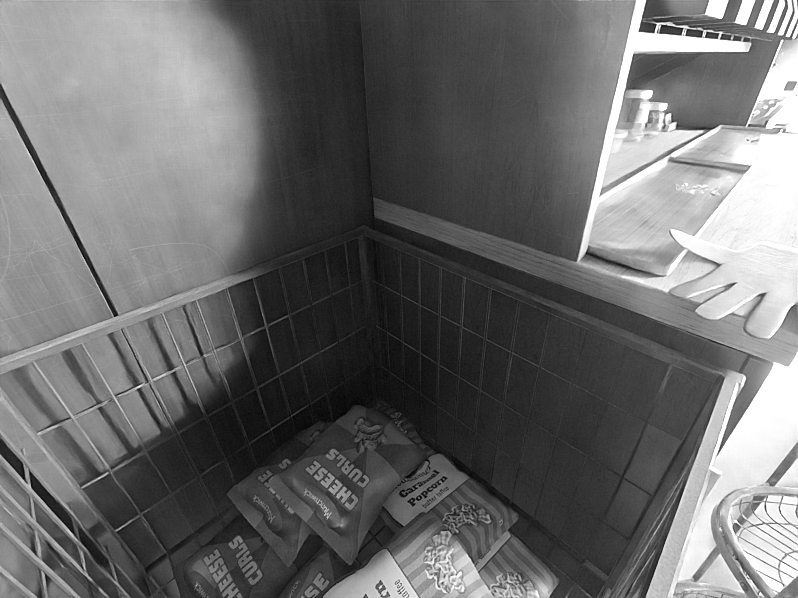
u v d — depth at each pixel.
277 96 0.479
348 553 0.497
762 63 1.083
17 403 0.398
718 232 0.501
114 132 0.378
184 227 0.454
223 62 0.424
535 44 0.375
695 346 0.376
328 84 0.523
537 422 0.573
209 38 0.407
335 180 0.586
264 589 0.502
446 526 0.513
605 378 0.462
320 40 0.493
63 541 0.480
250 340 0.576
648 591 0.198
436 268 0.603
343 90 0.542
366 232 0.630
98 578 0.532
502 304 0.535
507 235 0.485
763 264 0.414
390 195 0.614
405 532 0.471
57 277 0.385
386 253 0.680
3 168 0.333
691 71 1.195
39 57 0.326
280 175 0.519
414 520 0.486
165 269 0.455
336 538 0.510
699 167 0.780
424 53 0.469
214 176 0.459
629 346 0.383
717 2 0.341
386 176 0.604
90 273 0.404
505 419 0.623
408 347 0.745
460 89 0.453
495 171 0.462
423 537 0.462
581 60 0.352
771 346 0.332
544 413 0.556
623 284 0.404
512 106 0.416
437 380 0.656
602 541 0.571
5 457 0.407
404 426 0.720
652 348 0.367
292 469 0.548
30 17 0.315
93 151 0.371
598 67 0.345
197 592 0.506
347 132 0.571
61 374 0.416
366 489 0.535
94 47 0.347
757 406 1.378
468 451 0.736
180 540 0.611
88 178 0.376
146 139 0.398
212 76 0.421
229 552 0.537
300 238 0.577
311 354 0.677
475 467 0.740
